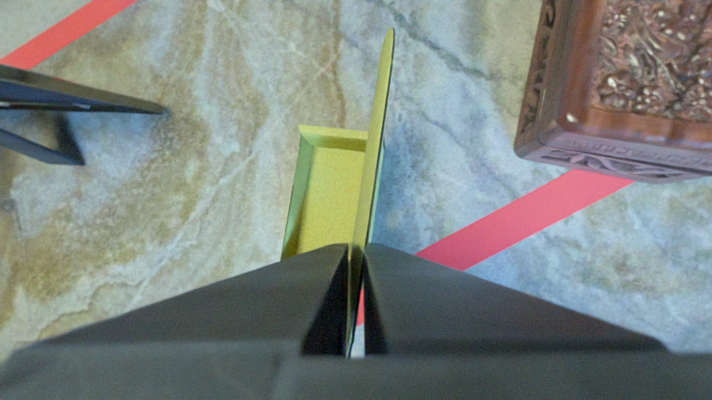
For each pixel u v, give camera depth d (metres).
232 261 0.225
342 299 0.066
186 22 0.252
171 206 0.236
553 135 0.158
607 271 0.192
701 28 0.137
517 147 0.199
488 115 0.212
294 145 0.228
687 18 0.139
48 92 0.185
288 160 0.228
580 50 0.146
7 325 0.244
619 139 0.143
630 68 0.142
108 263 0.238
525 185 0.204
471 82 0.216
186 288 0.227
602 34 0.146
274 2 0.243
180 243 0.232
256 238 0.224
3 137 0.207
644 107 0.137
